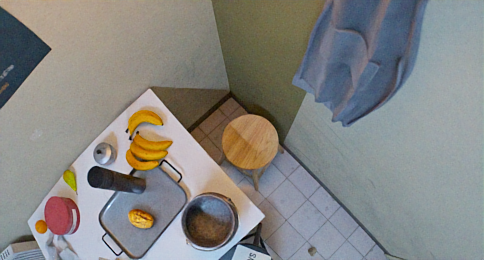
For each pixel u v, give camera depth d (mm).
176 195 881
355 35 432
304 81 762
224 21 941
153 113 942
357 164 924
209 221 832
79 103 768
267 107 1321
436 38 304
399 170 690
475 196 425
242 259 1074
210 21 981
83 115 826
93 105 835
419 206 703
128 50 778
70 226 806
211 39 1088
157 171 908
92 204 889
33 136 664
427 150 514
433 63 346
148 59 890
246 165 1192
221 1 828
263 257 1072
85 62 666
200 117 1659
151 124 963
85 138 924
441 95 374
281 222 1533
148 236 845
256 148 1214
